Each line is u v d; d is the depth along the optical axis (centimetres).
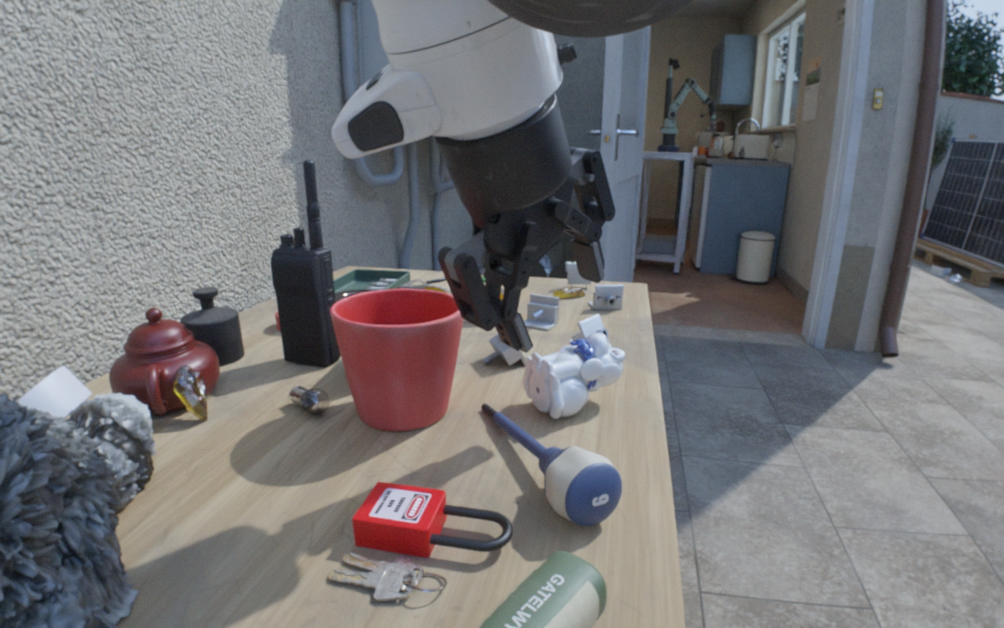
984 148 449.5
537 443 36.8
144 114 57.9
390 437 41.3
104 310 55.4
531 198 30.3
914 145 220.9
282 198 86.0
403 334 37.7
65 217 49.7
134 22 54.5
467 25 23.4
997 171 425.7
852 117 229.3
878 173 234.6
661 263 460.8
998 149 426.7
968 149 477.0
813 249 332.9
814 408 202.4
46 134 46.4
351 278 86.9
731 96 531.1
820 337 262.8
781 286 387.1
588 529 31.3
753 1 516.5
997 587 107.9
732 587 117.9
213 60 67.5
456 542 28.6
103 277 54.9
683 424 191.9
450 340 40.5
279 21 79.9
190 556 28.3
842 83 238.9
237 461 37.7
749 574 121.6
